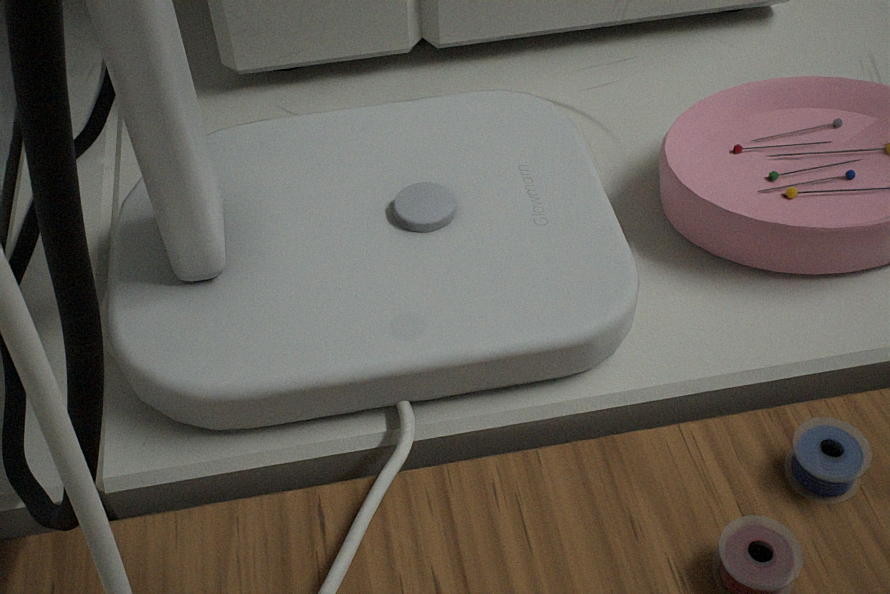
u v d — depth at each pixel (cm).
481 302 30.0
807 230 31.3
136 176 37.6
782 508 27.4
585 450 28.9
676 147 34.3
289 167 34.4
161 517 27.9
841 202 33.1
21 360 13.2
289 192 33.6
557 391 30.3
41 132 12.5
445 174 33.9
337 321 29.7
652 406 30.6
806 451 27.4
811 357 30.9
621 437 29.2
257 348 29.1
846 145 35.0
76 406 17.7
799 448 27.5
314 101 40.4
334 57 40.3
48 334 32.5
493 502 27.8
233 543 27.3
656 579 26.2
